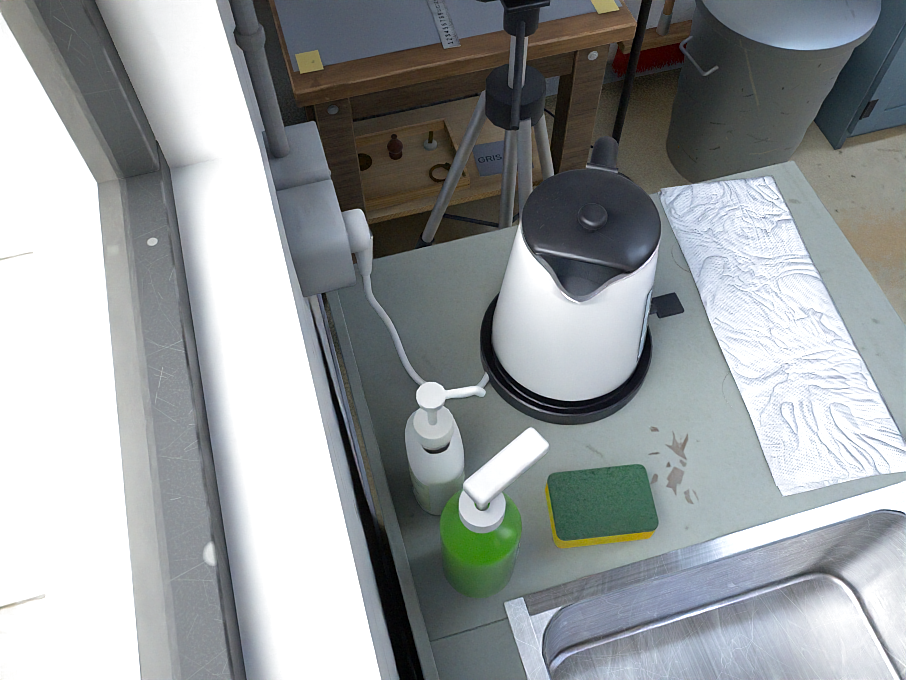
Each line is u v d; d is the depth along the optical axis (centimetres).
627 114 231.1
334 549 41.6
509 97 117.5
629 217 68.8
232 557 41.4
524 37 106.7
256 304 49.3
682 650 88.0
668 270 93.3
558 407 82.9
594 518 75.1
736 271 92.7
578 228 68.2
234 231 52.1
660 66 226.0
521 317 74.9
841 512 78.4
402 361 86.1
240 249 51.4
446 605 74.3
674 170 220.3
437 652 72.3
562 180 71.2
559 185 70.8
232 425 45.2
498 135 197.2
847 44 171.9
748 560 79.2
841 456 81.1
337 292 86.1
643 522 74.9
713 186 99.1
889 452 81.4
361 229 69.4
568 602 74.2
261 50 61.0
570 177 71.4
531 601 74.2
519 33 106.5
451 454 70.4
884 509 82.0
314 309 112.4
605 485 76.7
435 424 68.8
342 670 38.7
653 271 70.9
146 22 45.6
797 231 95.9
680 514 78.6
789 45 170.8
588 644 88.2
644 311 74.2
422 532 77.8
